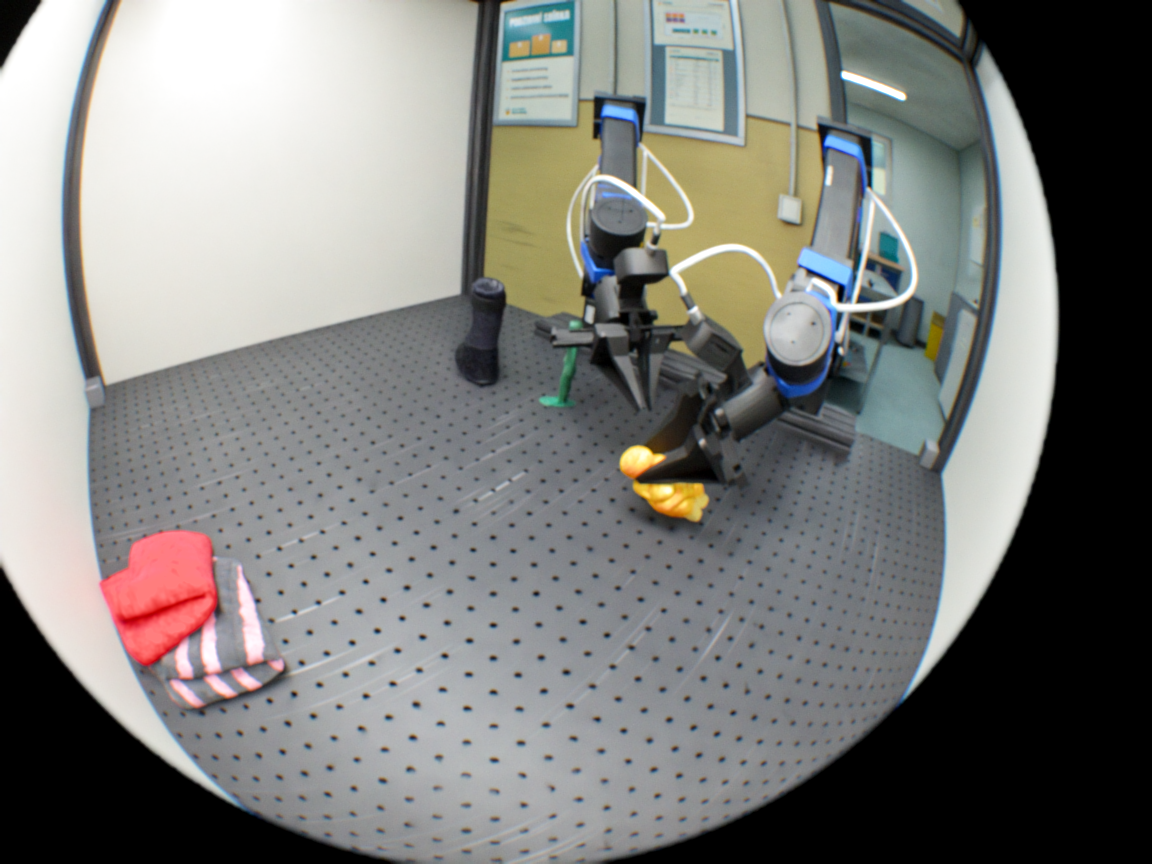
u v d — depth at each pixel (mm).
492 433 559
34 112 127
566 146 1616
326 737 147
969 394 303
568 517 418
